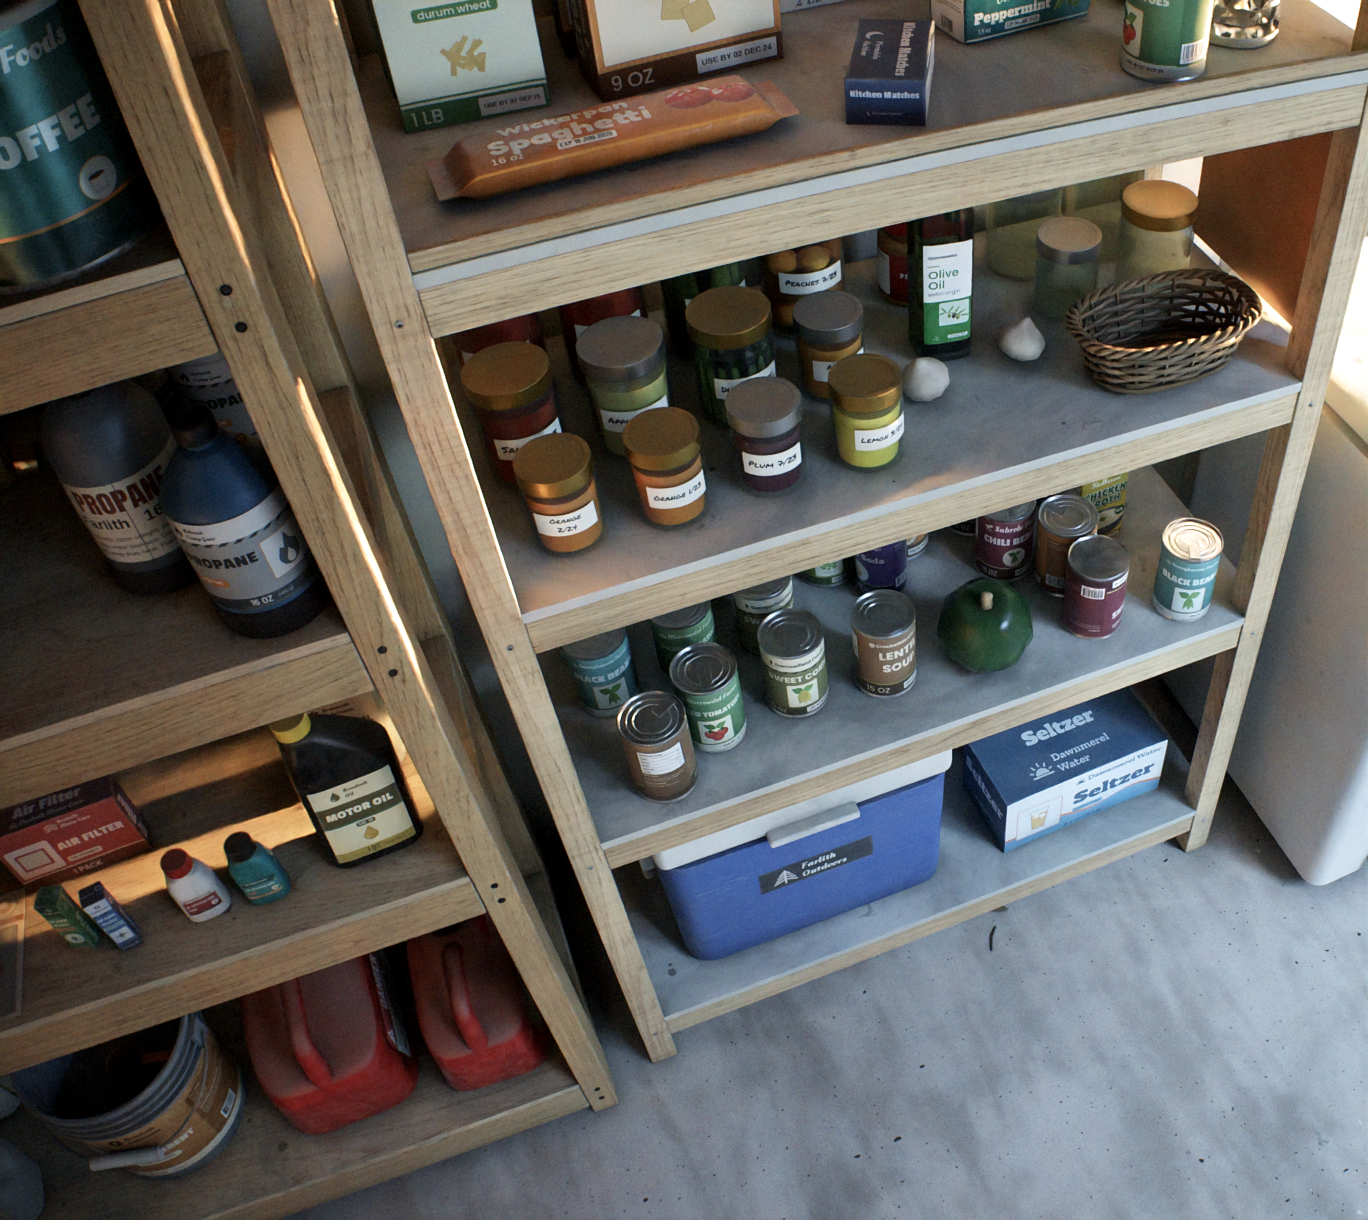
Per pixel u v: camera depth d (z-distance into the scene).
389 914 1.335
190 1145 1.597
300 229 1.243
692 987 1.827
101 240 0.790
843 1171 1.774
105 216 0.785
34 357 0.798
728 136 1.036
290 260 1.192
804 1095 1.846
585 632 1.242
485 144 0.992
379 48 1.084
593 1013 1.922
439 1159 1.735
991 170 1.078
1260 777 2.087
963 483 1.318
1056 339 1.474
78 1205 1.595
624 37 1.069
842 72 1.137
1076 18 1.220
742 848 1.674
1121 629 1.696
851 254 1.597
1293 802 2.010
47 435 0.976
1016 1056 1.891
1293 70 1.133
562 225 0.951
